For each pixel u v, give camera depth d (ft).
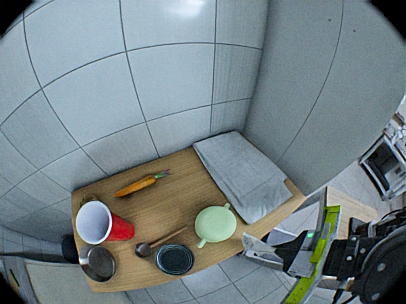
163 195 1.163
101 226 0.741
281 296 1.553
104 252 0.722
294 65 0.772
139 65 0.680
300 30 0.485
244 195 1.128
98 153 1.026
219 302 1.704
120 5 0.258
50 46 0.206
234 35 0.730
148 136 1.200
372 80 0.260
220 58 0.885
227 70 1.010
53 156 0.733
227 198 1.130
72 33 0.245
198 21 0.555
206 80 1.017
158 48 0.639
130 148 1.192
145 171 1.337
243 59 0.964
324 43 0.413
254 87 1.311
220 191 1.198
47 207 0.985
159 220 1.001
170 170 1.352
